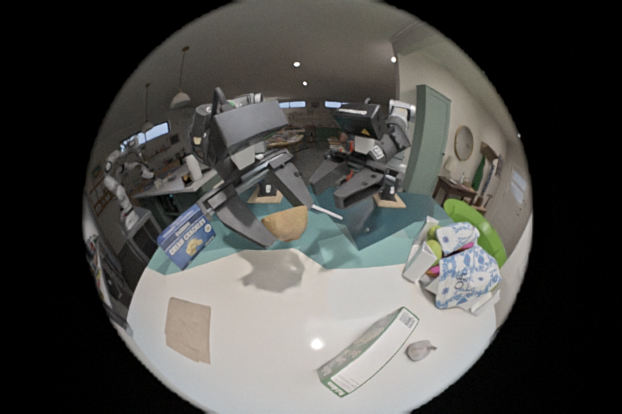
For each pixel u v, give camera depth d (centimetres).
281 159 18.6
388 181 18.2
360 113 14.3
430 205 57.4
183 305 21.1
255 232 14.8
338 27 46.9
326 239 42.7
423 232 33.1
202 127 14.5
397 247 38.5
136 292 15.7
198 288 26.9
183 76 79.0
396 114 25.1
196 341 14.7
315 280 31.9
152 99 72.4
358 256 37.1
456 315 14.8
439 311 18.7
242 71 163.4
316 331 21.8
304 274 33.3
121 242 102.9
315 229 46.3
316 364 15.6
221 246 39.7
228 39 45.1
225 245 40.2
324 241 42.1
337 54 122.8
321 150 526.6
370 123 14.2
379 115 13.8
